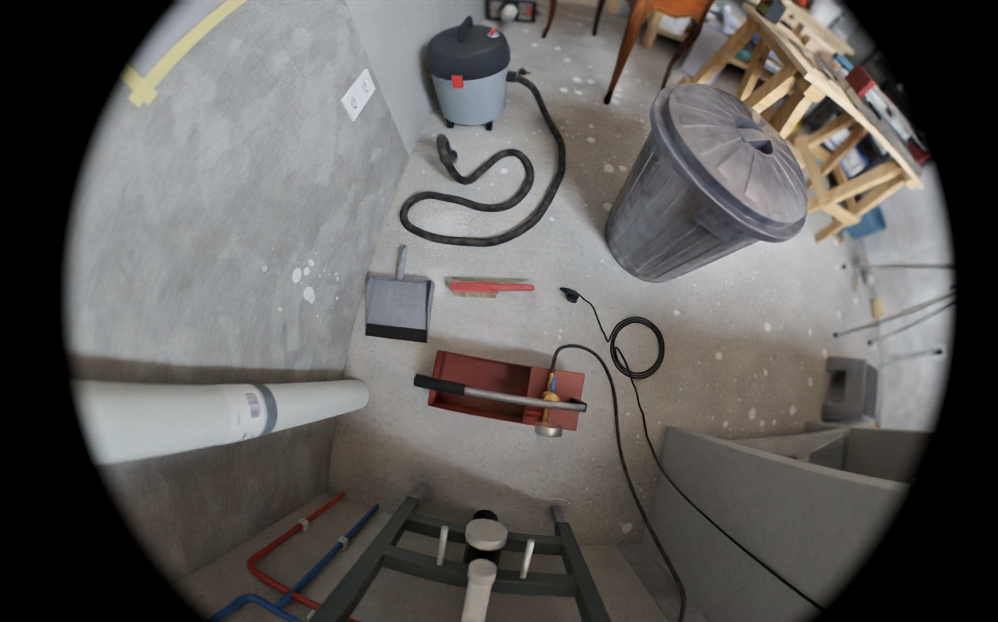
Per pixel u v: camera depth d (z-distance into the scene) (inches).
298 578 13.34
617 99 48.21
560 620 15.28
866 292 38.40
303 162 20.58
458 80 32.12
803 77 15.19
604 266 38.44
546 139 44.37
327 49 17.56
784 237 16.48
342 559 18.18
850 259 40.58
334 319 30.99
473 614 12.38
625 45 34.26
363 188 32.02
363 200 32.73
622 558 25.18
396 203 40.83
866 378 25.00
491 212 40.39
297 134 18.66
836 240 41.71
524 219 40.14
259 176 16.09
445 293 37.24
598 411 33.49
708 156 16.75
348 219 30.42
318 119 20.52
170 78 6.10
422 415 33.18
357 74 23.29
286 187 19.40
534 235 39.50
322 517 23.67
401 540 24.54
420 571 15.31
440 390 23.91
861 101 12.28
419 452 31.93
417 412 33.26
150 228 8.18
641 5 26.25
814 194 44.93
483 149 43.59
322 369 29.24
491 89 35.46
